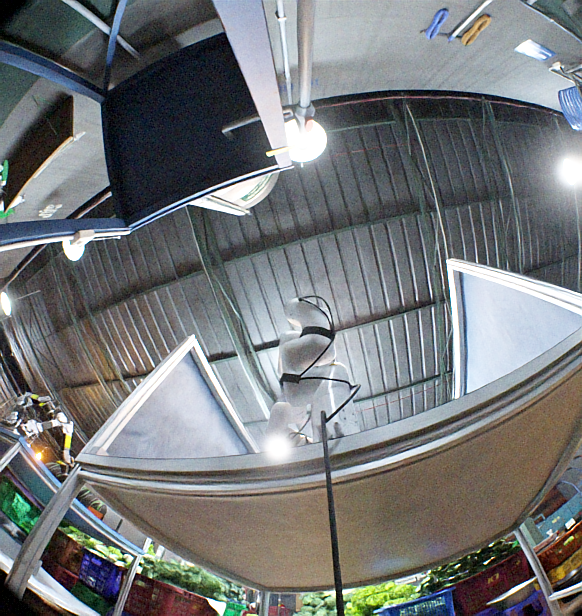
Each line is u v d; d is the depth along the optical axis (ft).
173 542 1.560
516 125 6.667
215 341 9.532
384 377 10.153
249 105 2.497
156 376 2.671
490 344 3.066
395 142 7.429
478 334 3.372
